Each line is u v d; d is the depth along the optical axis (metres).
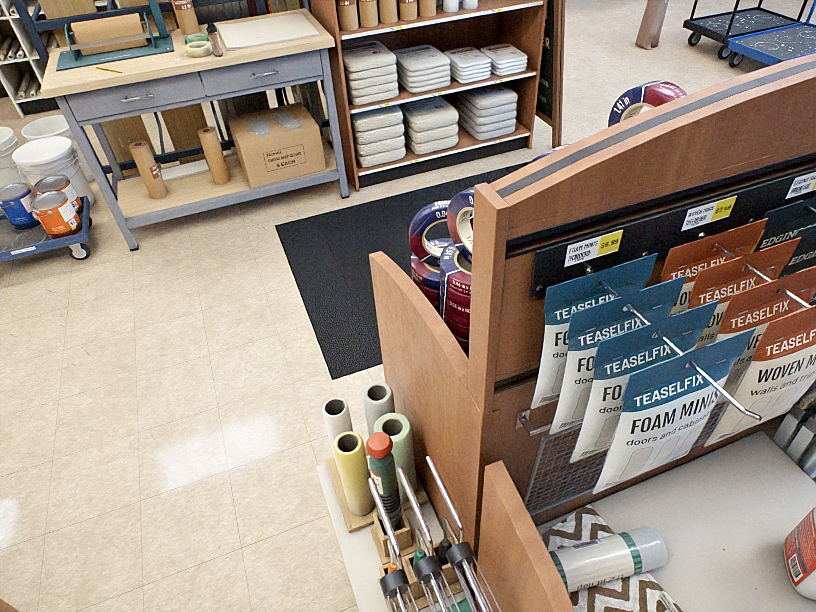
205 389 2.281
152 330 2.552
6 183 3.386
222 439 2.099
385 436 0.877
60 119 3.514
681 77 4.343
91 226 3.210
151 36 2.632
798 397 0.566
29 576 1.758
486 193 0.484
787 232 0.642
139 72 2.457
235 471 1.996
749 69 4.392
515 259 0.515
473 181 3.354
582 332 0.515
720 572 0.892
